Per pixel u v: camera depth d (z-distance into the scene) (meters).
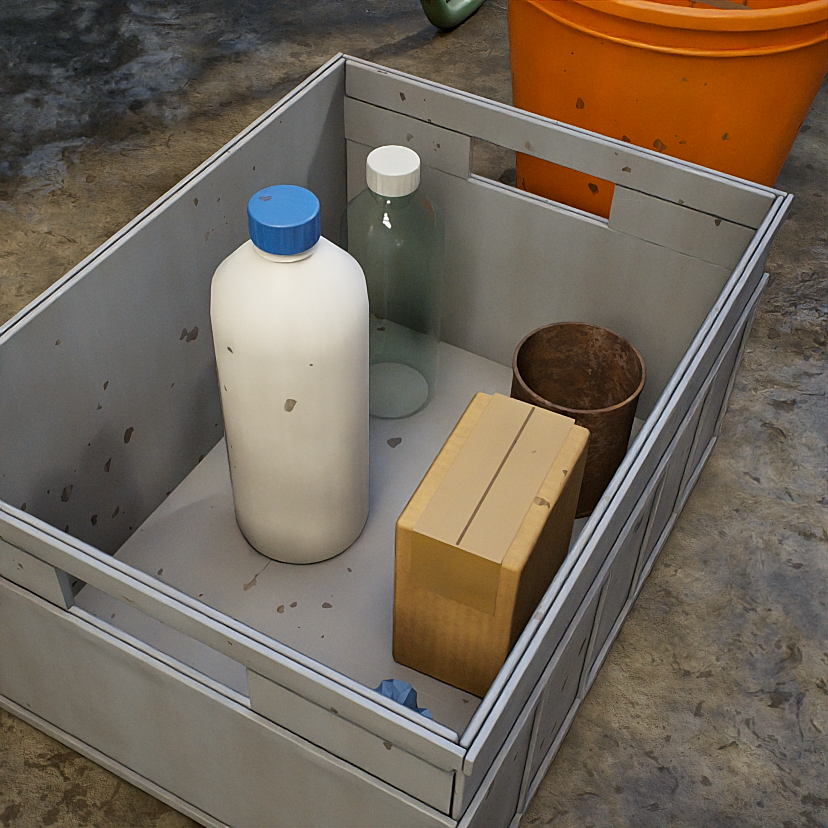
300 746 0.490
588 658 0.634
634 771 0.661
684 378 0.567
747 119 0.832
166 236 0.661
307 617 0.711
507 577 0.588
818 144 1.118
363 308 0.625
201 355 0.745
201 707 0.526
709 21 0.754
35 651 0.586
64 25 1.231
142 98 1.137
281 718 0.491
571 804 0.646
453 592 0.616
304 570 0.736
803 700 0.696
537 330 0.750
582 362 0.779
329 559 0.742
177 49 1.204
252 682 0.483
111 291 0.634
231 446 0.686
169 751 0.582
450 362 0.872
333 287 0.607
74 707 0.610
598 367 0.776
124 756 0.620
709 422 0.764
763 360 0.903
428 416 0.833
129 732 0.593
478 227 0.799
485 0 1.300
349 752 0.479
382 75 0.759
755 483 0.815
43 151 1.069
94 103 1.128
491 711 0.439
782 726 0.684
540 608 0.471
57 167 1.052
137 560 0.737
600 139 0.711
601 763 0.664
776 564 0.766
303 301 0.599
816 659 0.717
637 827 0.638
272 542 0.722
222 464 0.795
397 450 0.809
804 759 0.670
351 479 0.700
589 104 0.841
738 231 0.701
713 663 0.712
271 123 0.716
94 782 0.646
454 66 1.198
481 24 1.261
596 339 0.761
